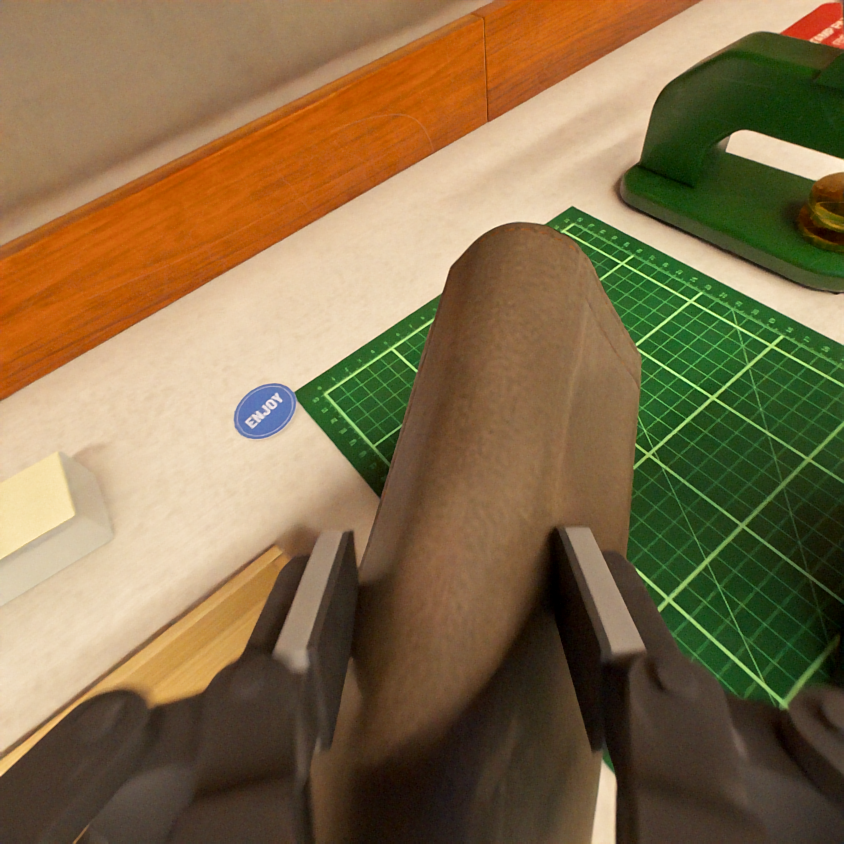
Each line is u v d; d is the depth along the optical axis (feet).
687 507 0.816
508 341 0.398
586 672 0.299
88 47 0.955
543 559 0.374
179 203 1.150
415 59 1.281
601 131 1.434
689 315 1.026
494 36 1.375
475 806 0.304
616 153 1.368
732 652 0.699
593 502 0.453
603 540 0.464
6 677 0.826
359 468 0.938
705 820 0.173
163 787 0.234
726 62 0.955
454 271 0.496
